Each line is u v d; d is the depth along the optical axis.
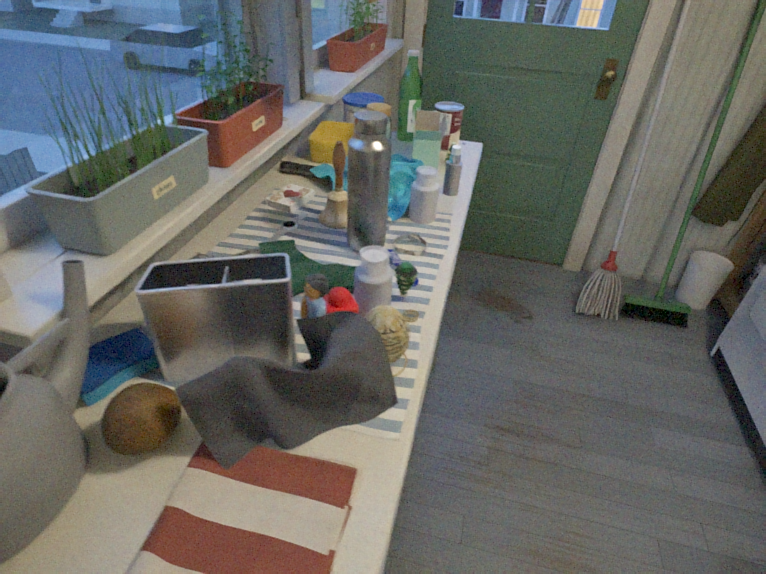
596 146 2.135
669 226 2.252
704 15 1.778
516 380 1.855
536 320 2.152
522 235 2.471
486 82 2.104
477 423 1.683
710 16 1.775
